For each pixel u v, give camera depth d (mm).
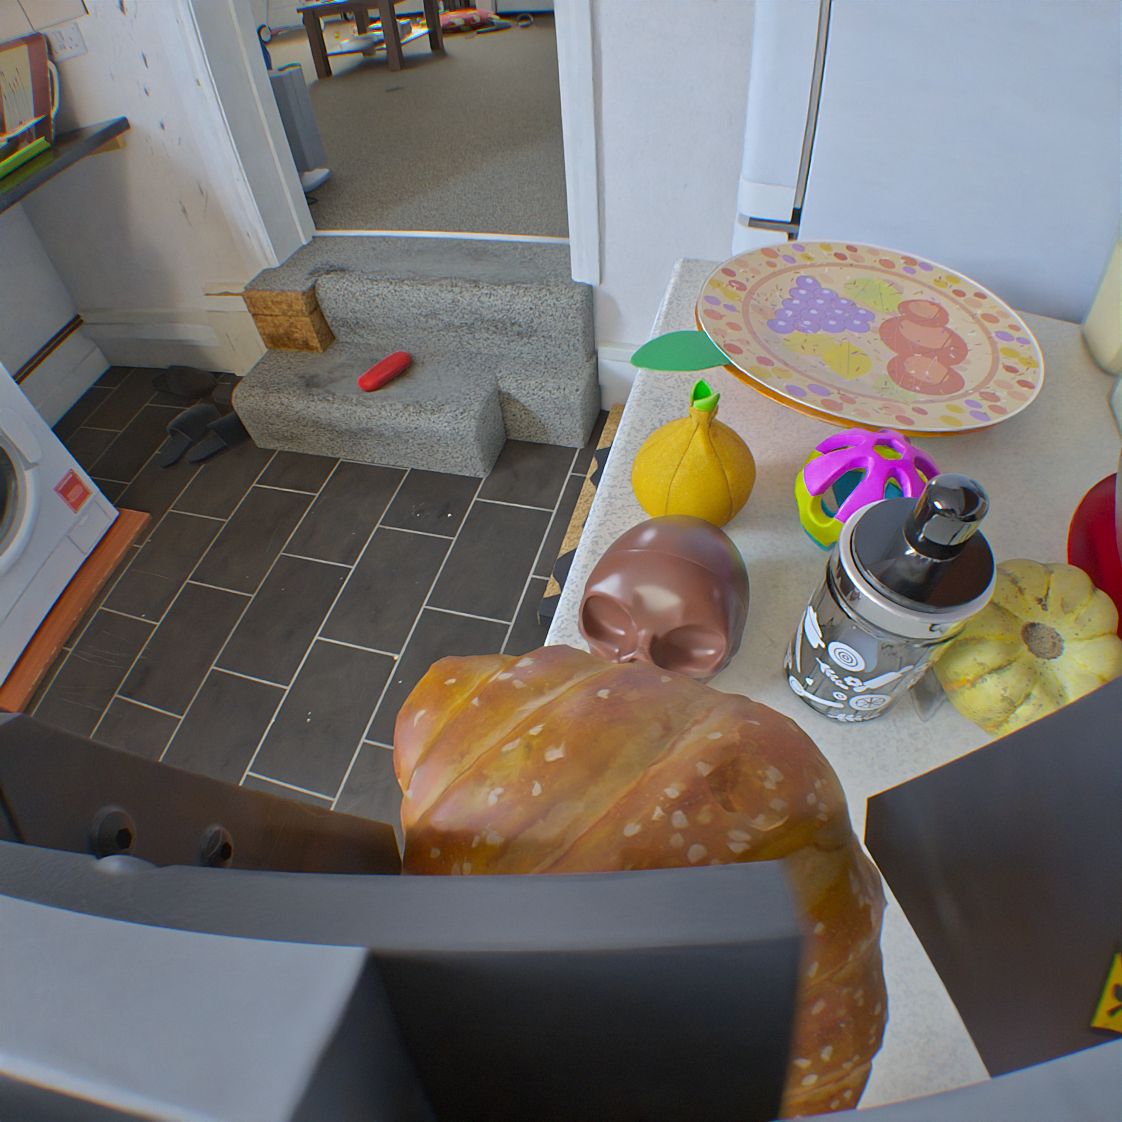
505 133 2181
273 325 1686
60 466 1421
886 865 107
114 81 1221
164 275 1763
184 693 1364
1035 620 277
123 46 1136
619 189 1297
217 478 1757
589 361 1642
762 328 471
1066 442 451
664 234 1361
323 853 96
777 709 343
